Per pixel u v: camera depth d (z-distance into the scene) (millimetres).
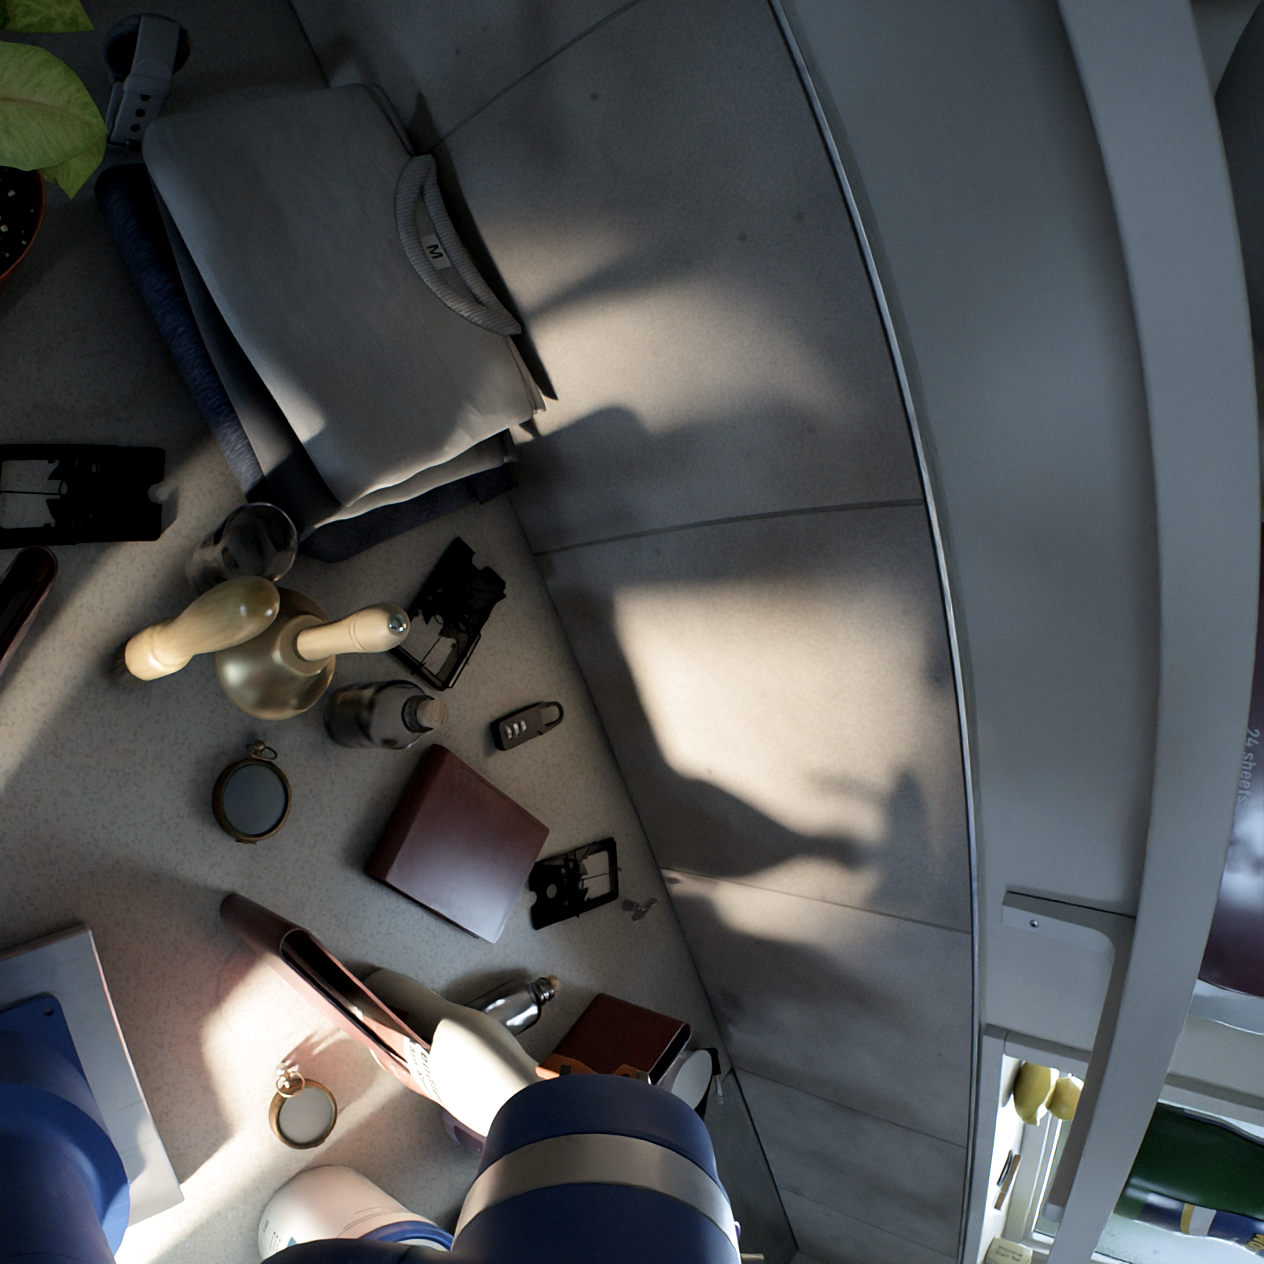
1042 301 215
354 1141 496
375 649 305
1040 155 166
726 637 459
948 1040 587
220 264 226
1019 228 196
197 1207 409
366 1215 423
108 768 331
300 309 265
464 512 458
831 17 158
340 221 259
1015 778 402
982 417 273
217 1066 410
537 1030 614
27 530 264
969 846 451
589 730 590
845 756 466
